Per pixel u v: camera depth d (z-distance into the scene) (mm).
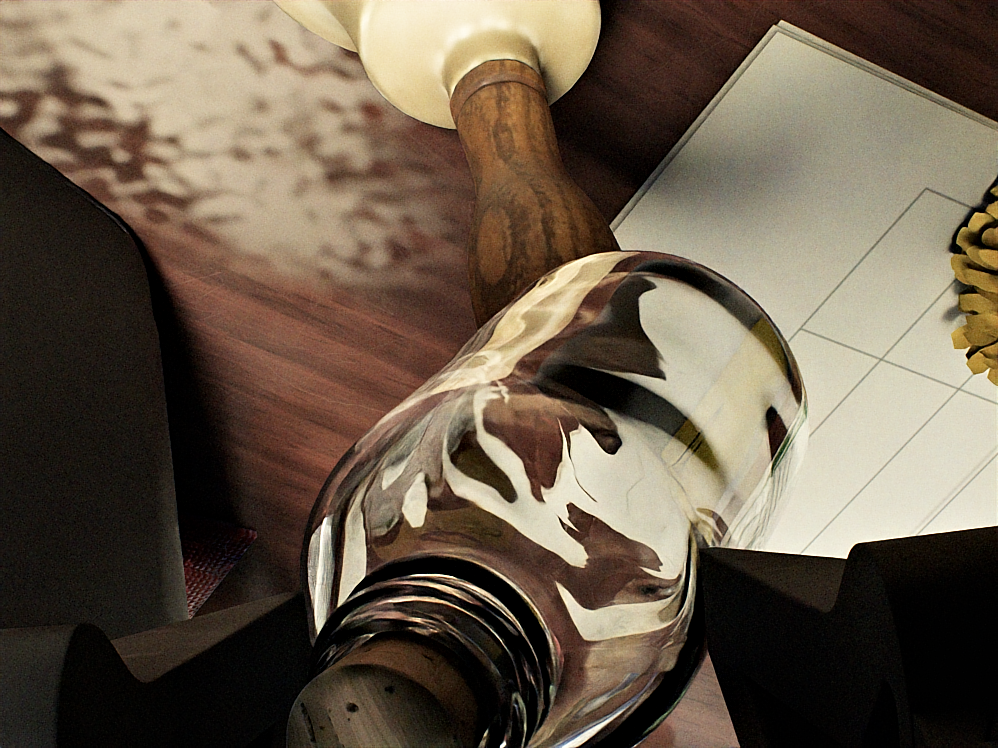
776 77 530
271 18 499
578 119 531
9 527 422
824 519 634
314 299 554
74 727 156
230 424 577
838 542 642
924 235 570
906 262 575
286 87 511
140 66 501
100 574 437
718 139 539
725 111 534
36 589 418
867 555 157
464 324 567
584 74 522
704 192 549
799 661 184
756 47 524
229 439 580
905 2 523
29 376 457
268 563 613
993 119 551
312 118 519
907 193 560
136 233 532
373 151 527
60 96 504
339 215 538
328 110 518
